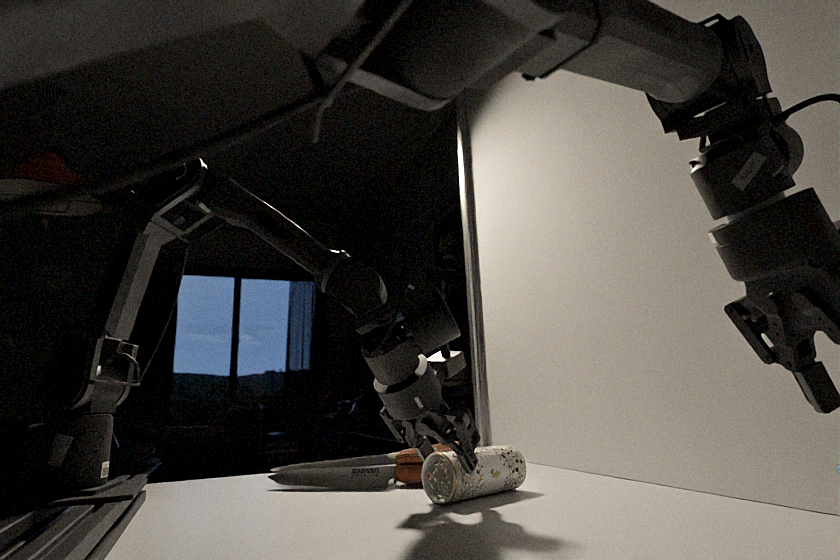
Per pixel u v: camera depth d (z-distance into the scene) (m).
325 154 3.395
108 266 0.627
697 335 0.698
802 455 0.567
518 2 0.188
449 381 2.070
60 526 0.437
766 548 0.434
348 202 4.226
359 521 0.587
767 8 0.631
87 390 0.577
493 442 1.181
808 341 0.408
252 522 0.602
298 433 4.199
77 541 0.384
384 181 3.818
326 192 4.009
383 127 3.086
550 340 1.002
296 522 0.594
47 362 0.584
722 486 0.652
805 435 0.565
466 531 0.525
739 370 0.640
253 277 4.544
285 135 3.136
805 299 0.366
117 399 0.639
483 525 0.547
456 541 0.490
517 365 1.105
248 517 0.630
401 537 0.512
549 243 1.022
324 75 2.575
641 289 0.794
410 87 0.240
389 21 0.183
